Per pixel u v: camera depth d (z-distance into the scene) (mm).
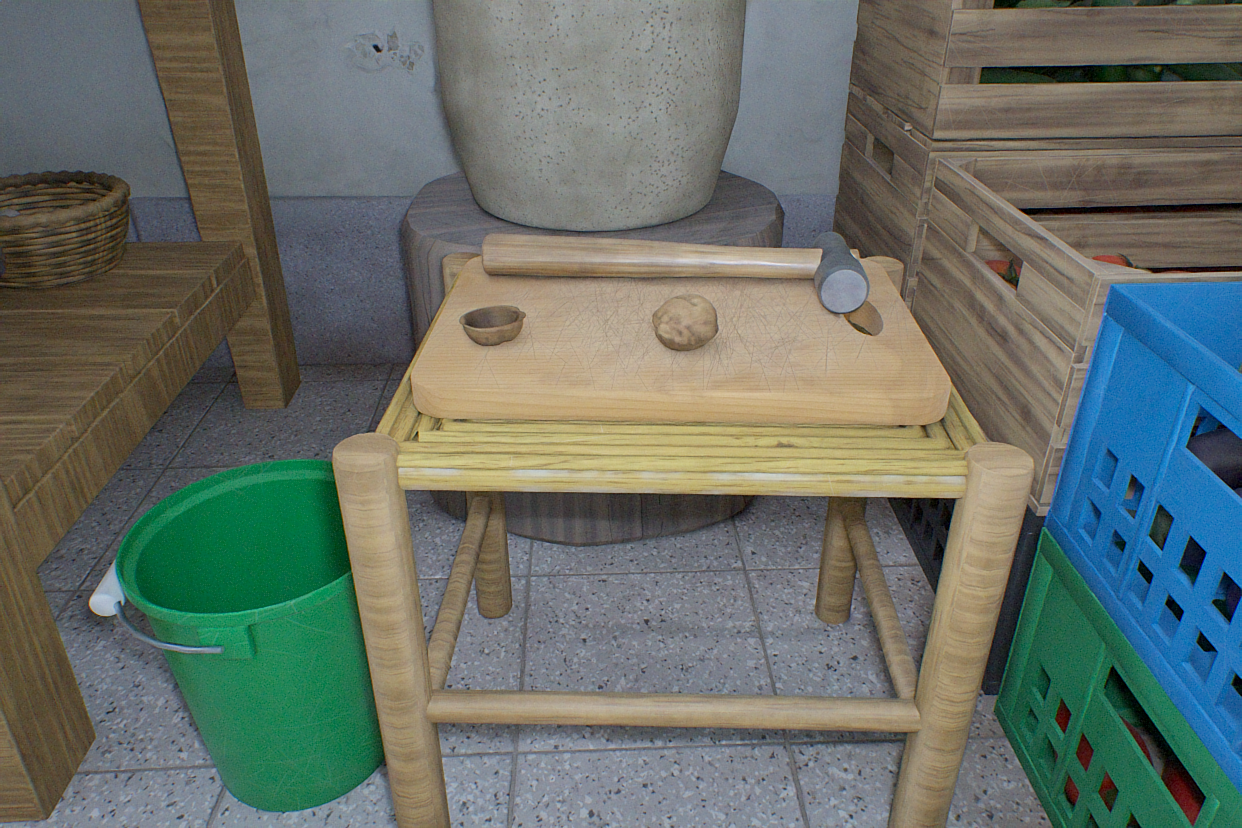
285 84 1106
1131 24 804
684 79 767
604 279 599
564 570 888
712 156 841
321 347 1255
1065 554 624
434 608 841
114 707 741
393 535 459
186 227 1167
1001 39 804
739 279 600
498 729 721
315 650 585
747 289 585
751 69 1123
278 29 1077
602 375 480
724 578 879
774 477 447
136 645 801
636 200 814
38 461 660
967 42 804
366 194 1174
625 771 687
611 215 818
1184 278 577
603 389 467
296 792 645
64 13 1060
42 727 646
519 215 836
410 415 482
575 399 468
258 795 646
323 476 686
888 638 621
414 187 1173
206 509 664
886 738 716
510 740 712
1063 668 632
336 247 1188
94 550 914
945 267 816
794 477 447
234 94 998
